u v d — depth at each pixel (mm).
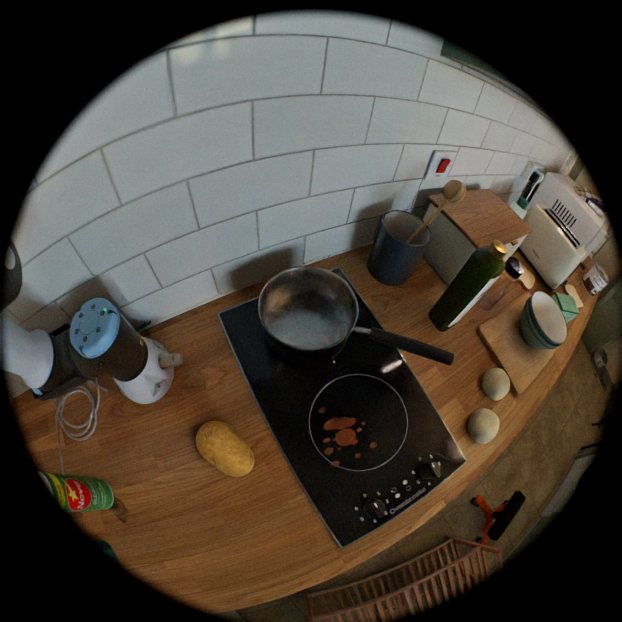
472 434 449
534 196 815
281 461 425
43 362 239
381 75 289
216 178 346
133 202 299
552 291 704
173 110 225
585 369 1604
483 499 1047
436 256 637
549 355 552
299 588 302
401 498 397
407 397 493
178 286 486
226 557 322
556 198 715
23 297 264
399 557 972
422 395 496
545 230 629
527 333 525
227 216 417
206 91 224
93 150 201
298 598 828
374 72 281
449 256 597
